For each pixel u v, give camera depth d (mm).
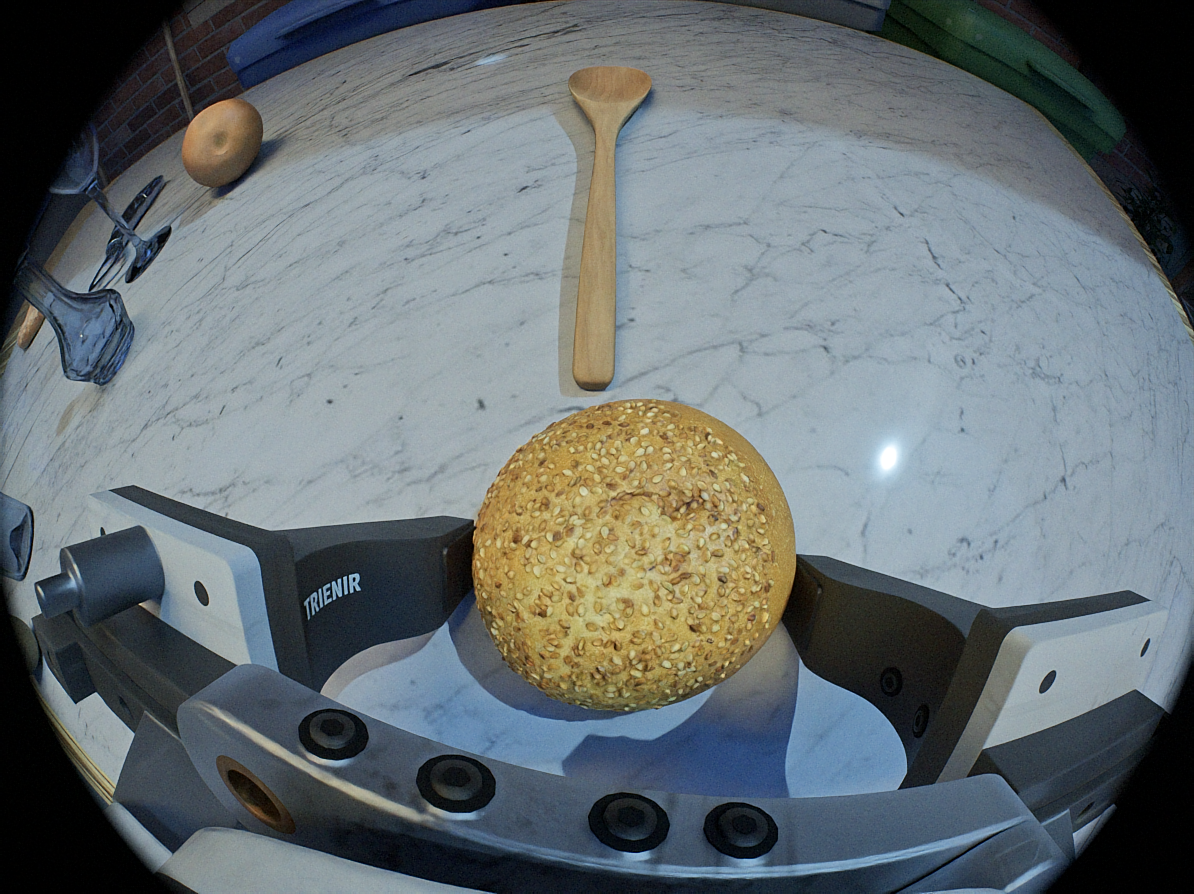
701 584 79
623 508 84
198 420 140
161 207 238
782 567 88
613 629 77
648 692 80
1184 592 85
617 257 155
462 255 159
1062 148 241
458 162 187
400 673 106
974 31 302
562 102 207
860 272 151
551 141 189
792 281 149
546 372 137
